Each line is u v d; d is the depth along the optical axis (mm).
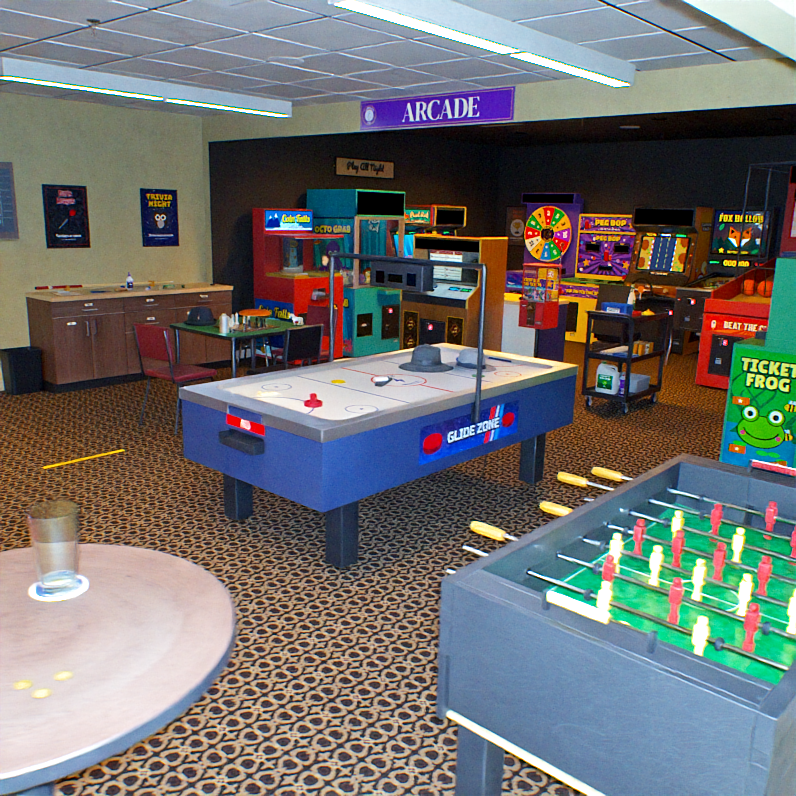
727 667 1495
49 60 5235
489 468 5405
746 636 1844
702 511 2491
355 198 8755
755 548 2246
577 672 1607
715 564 2172
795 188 9296
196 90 6248
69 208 7413
